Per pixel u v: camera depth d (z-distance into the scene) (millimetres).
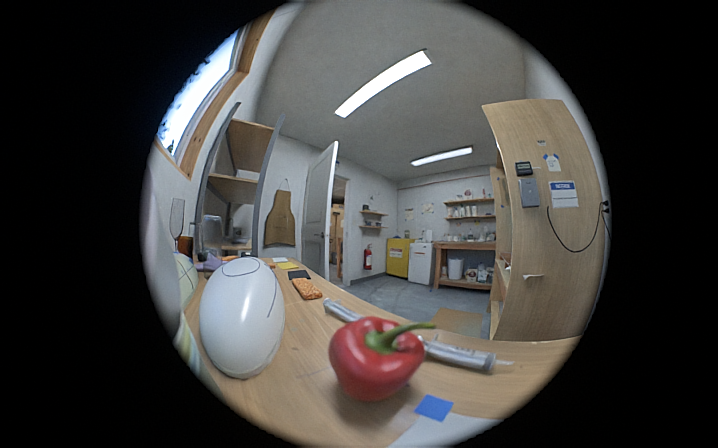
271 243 1538
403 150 2234
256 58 239
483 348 98
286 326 151
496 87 626
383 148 2211
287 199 1721
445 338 141
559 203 290
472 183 2443
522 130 403
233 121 428
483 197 2172
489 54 317
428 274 2459
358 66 750
